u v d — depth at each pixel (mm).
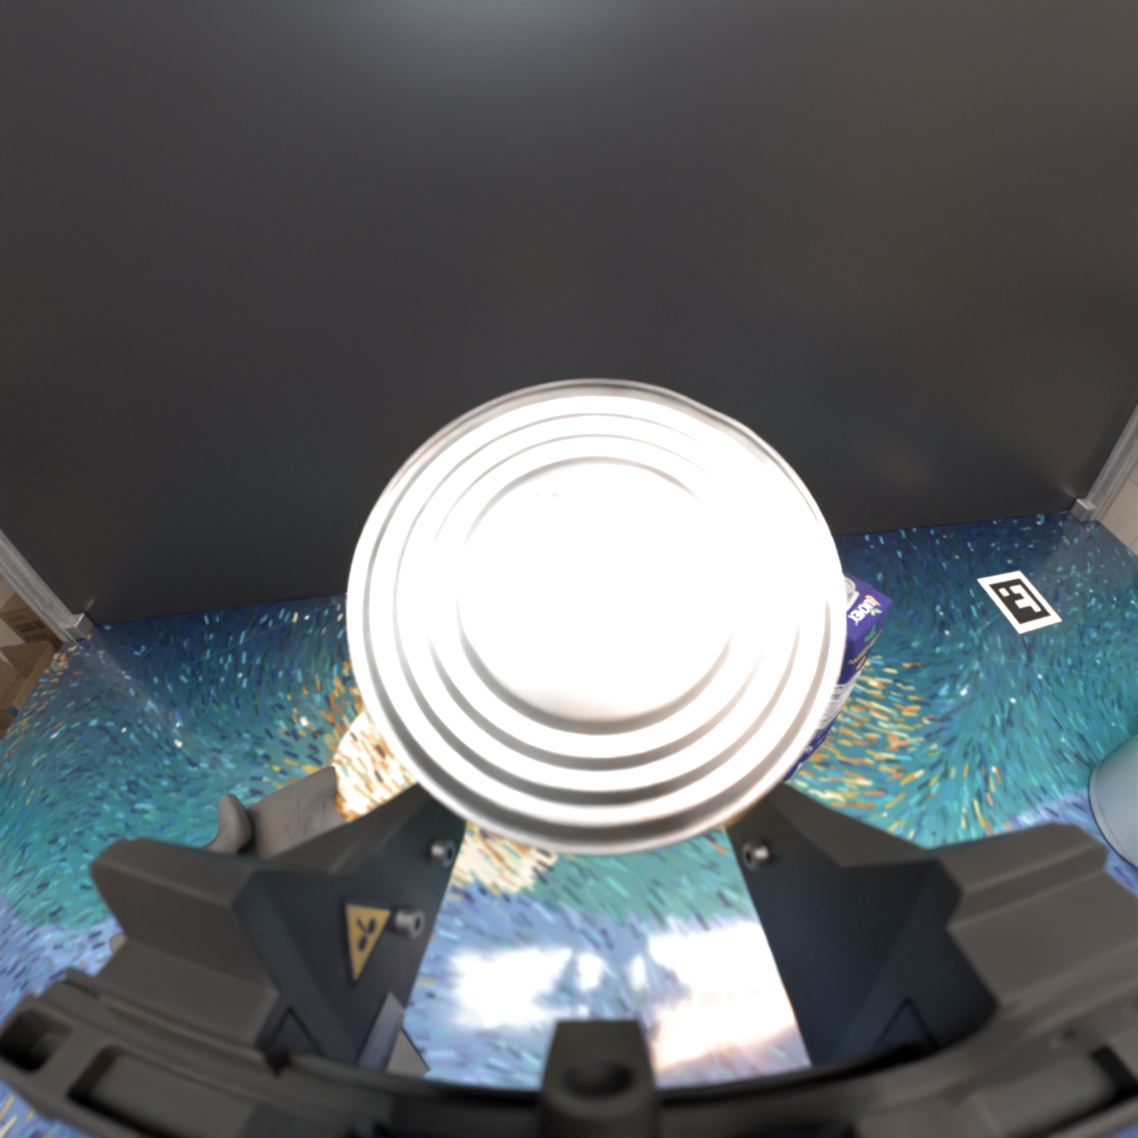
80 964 205
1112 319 329
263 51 174
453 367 355
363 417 373
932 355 370
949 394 400
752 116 238
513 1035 212
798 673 65
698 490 76
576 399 82
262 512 420
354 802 330
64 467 338
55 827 283
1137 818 206
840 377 386
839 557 497
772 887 80
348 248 279
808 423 418
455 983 236
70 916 229
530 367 363
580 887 283
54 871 253
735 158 260
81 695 402
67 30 130
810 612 68
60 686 411
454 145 242
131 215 219
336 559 471
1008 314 336
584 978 238
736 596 69
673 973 236
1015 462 465
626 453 78
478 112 229
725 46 204
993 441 442
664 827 58
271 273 278
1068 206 256
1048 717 319
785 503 74
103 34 139
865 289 329
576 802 59
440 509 75
